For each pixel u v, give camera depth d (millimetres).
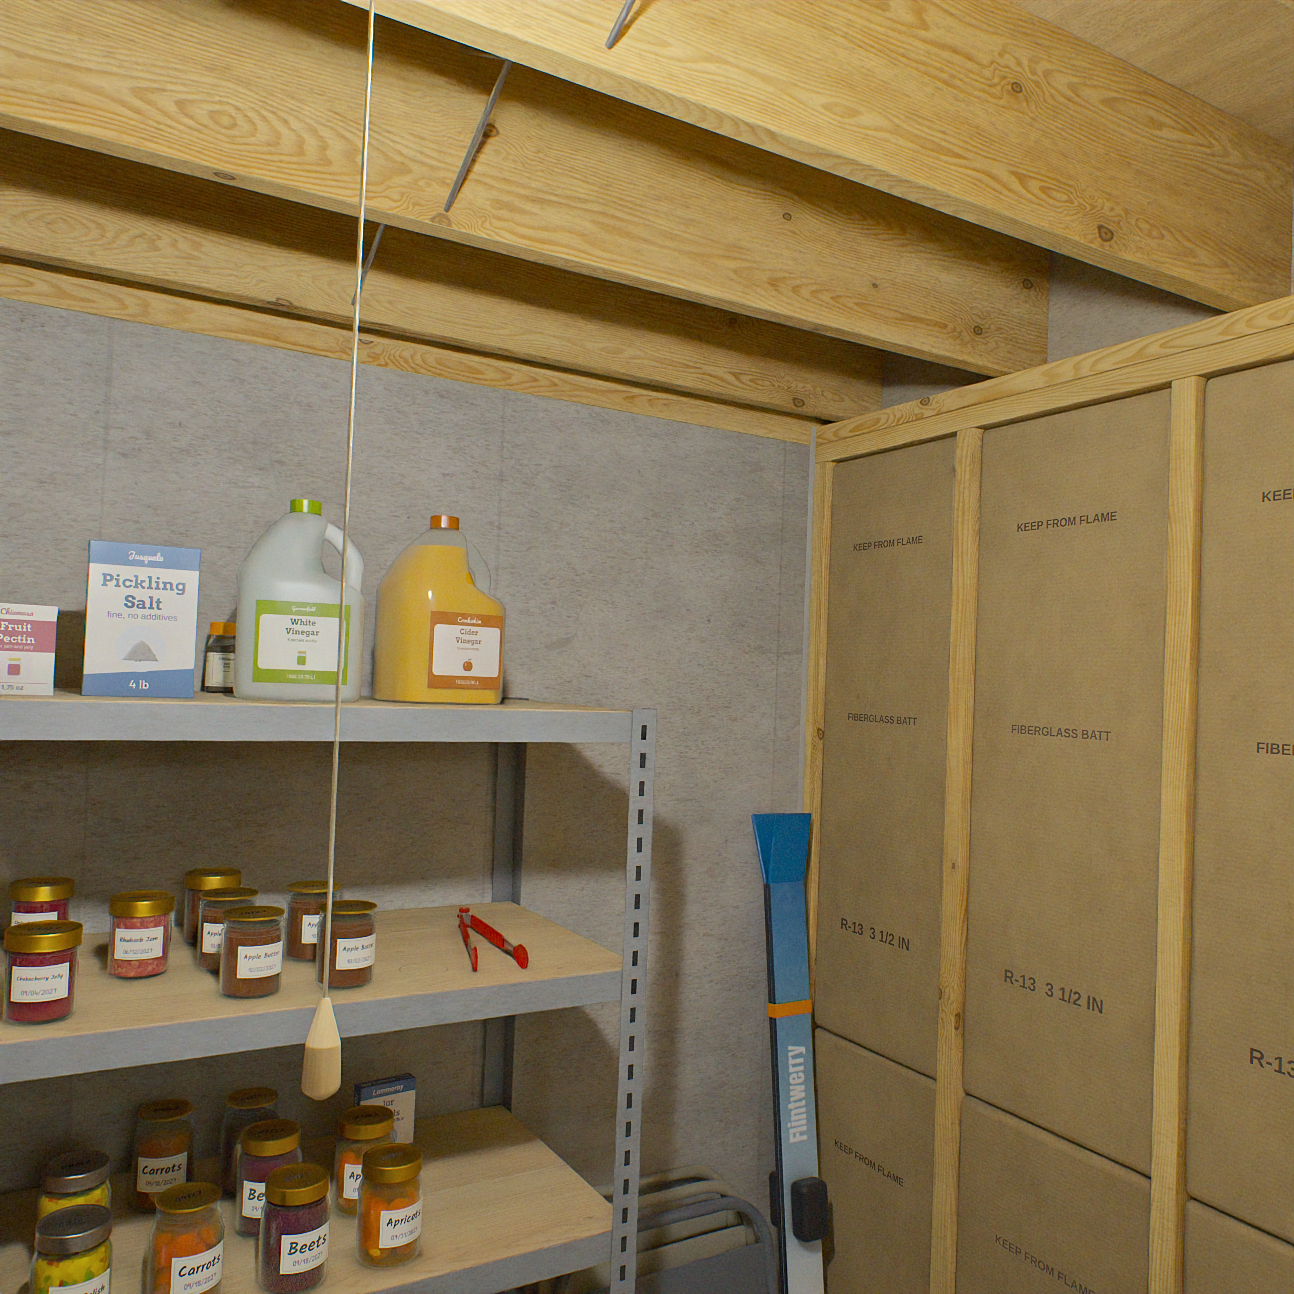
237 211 1558
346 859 1732
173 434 1604
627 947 1453
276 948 1272
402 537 1780
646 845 1469
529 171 1349
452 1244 1390
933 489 1943
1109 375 1629
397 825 1774
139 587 1269
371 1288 1284
